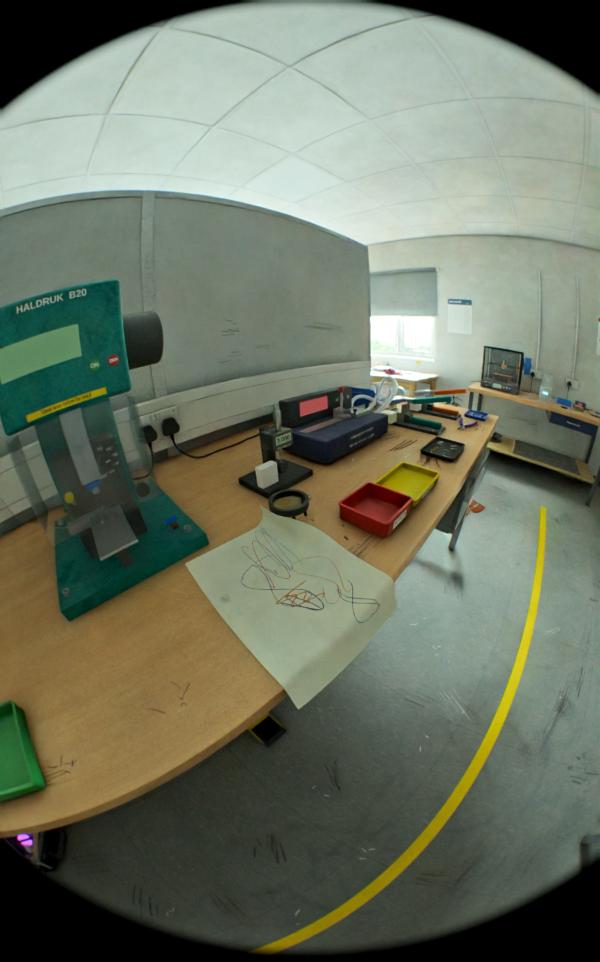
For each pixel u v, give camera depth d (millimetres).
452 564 1417
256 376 928
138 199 408
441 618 1113
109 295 246
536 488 2051
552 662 731
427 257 2387
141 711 185
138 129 366
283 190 1418
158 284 597
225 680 236
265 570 390
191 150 706
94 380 276
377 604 336
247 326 876
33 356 199
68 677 192
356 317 1292
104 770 107
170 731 172
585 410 1760
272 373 978
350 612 316
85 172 498
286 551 426
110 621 286
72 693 175
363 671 931
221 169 997
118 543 304
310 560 405
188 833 280
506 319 2147
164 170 829
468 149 606
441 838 240
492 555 1428
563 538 1424
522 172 603
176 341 714
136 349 420
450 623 1078
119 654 244
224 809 404
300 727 728
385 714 749
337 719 752
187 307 694
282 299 937
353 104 433
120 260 481
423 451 728
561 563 1235
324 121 592
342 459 727
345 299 1189
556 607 981
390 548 419
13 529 450
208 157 825
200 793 447
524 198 886
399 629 1097
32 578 324
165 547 399
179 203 501
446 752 555
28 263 285
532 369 2152
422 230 2091
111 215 385
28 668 176
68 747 112
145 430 664
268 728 697
